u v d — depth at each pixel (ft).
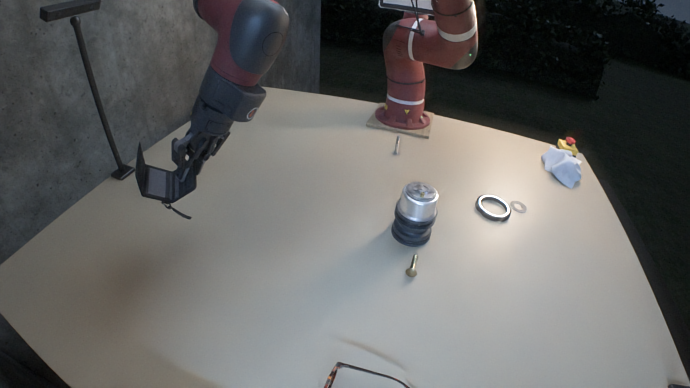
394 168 2.937
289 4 6.884
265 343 1.542
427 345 1.569
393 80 3.355
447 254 2.111
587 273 1.947
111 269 1.801
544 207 2.573
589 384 1.293
